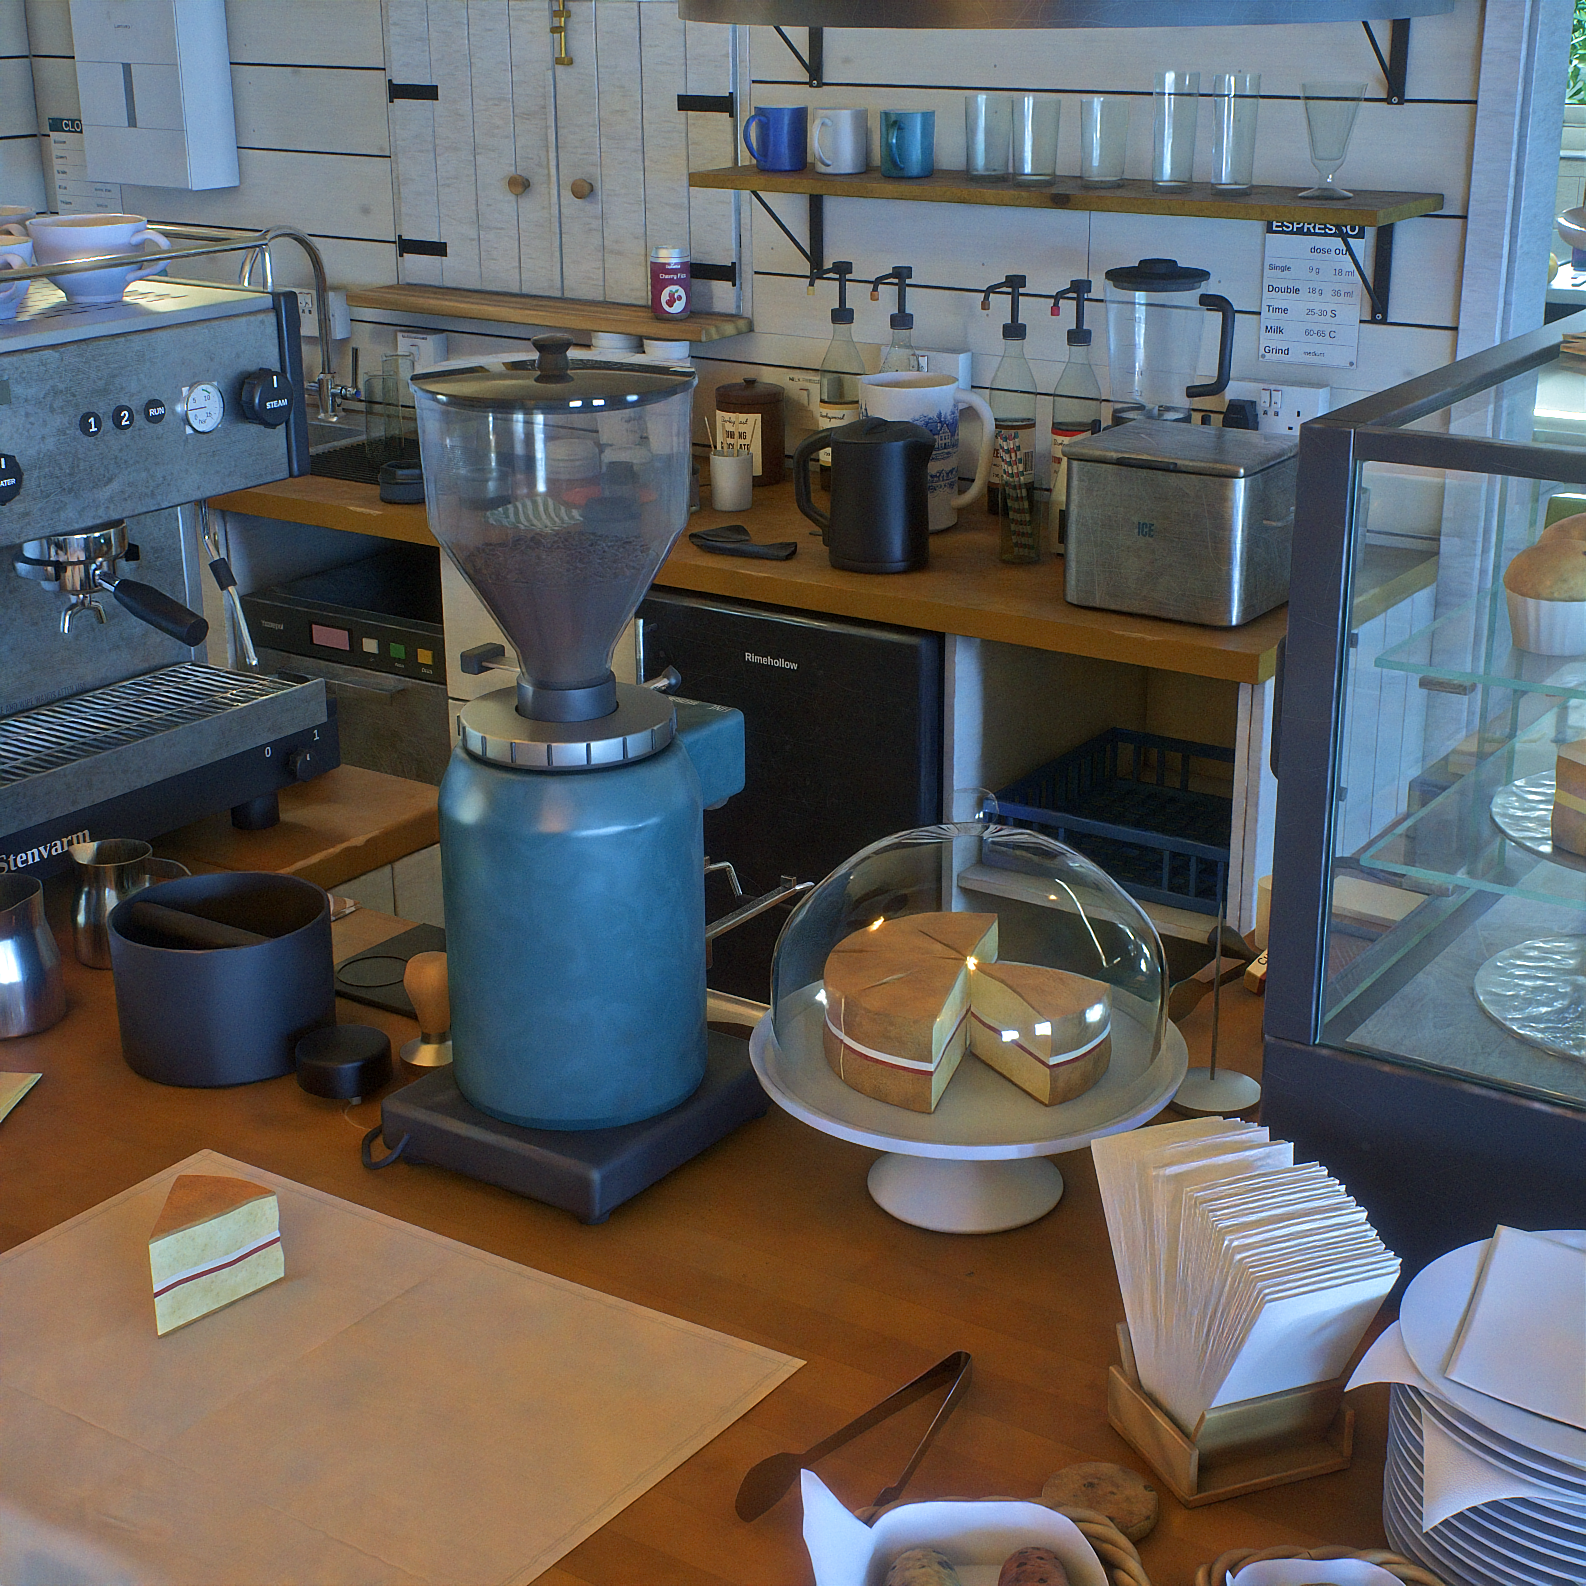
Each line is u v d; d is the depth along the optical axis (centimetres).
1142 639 314.7
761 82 398.6
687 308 408.8
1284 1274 130.0
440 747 399.7
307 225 463.1
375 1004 202.5
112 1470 142.0
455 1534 135.9
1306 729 148.7
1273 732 155.3
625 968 167.3
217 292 229.9
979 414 362.8
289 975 188.2
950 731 338.5
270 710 233.2
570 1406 147.5
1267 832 318.7
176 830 243.2
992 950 175.2
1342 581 144.7
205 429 223.7
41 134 498.2
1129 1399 142.5
